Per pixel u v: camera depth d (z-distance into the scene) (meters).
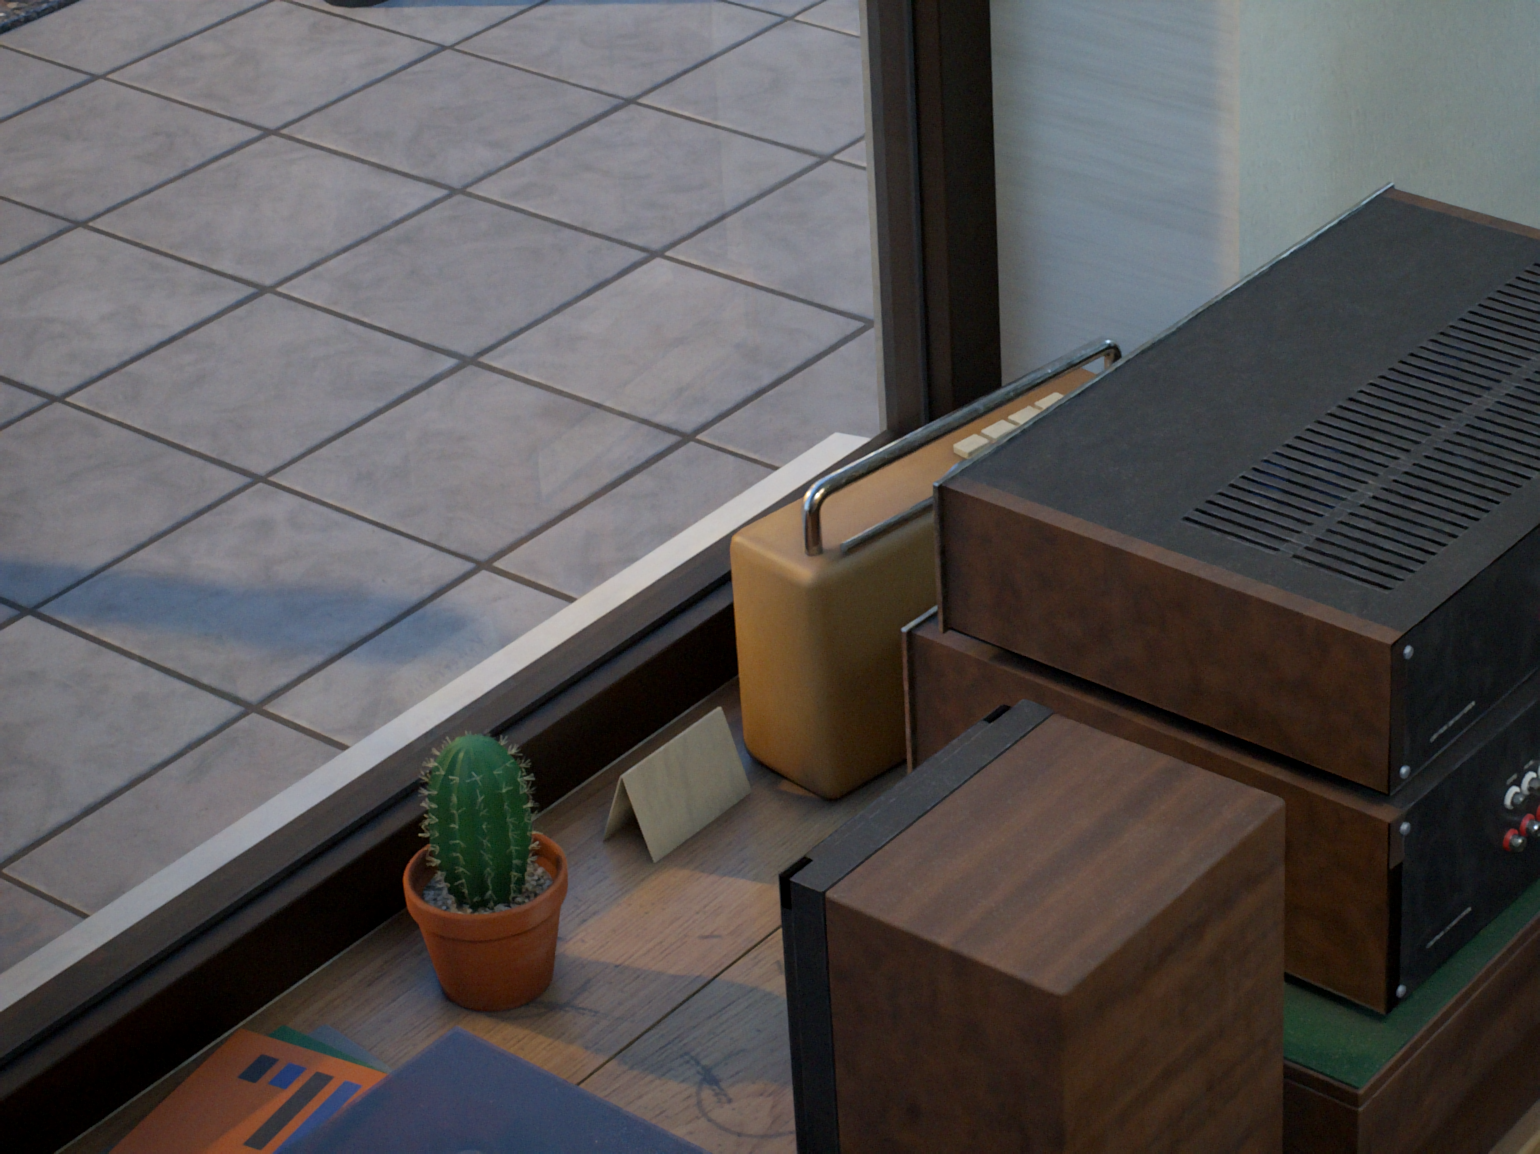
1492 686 1.888
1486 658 1.874
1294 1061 1.880
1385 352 2.047
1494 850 1.935
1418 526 1.885
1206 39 2.382
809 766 2.305
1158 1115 1.761
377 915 2.212
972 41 2.471
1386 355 2.044
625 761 2.361
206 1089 2.070
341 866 2.177
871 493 2.316
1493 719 1.911
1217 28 2.373
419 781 2.247
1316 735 1.843
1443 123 2.617
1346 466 2.085
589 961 2.182
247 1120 2.046
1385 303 2.098
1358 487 1.921
